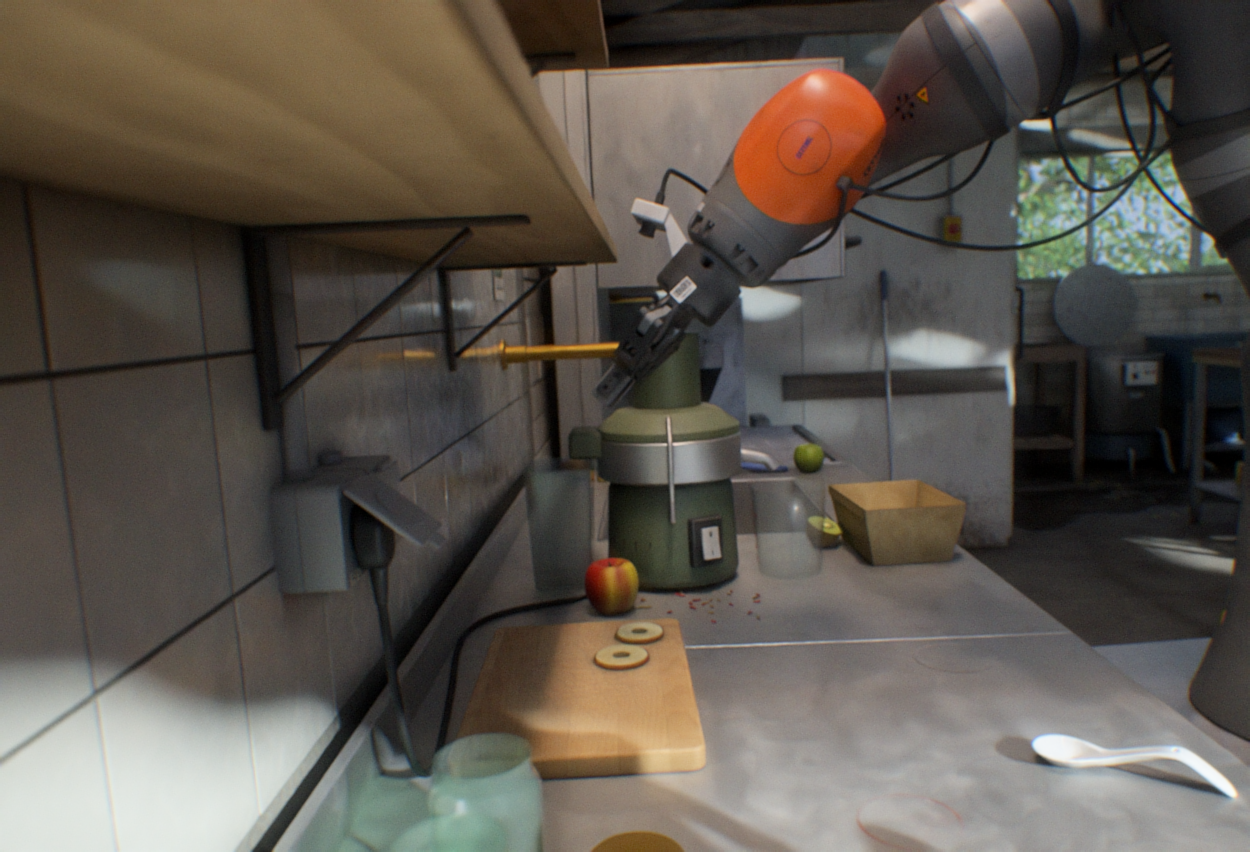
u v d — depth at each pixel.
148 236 0.504
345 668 0.791
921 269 4.432
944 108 0.864
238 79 0.250
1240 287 6.608
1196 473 4.869
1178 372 6.181
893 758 0.760
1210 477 6.046
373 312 0.641
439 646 0.986
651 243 2.205
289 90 0.265
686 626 1.091
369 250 0.883
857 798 0.702
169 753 0.503
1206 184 0.871
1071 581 4.033
